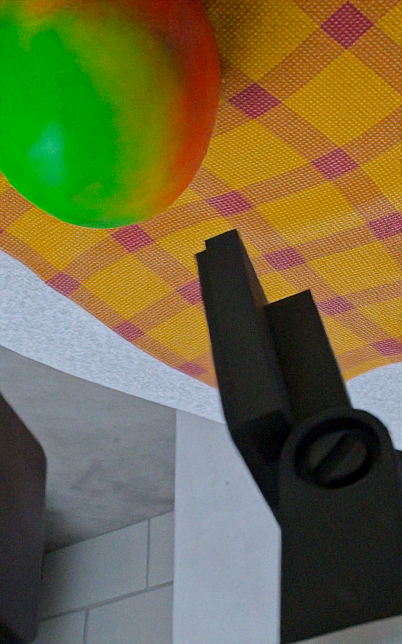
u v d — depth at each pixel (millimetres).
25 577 120
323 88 268
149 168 193
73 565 2578
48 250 324
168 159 197
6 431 131
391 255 329
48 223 313
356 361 384
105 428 2092
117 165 185
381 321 361
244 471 1563
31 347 377
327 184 300
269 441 91
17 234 319
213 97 212
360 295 348
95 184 186
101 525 2532
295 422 97
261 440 91
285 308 113
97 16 176
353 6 245
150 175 195
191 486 1627
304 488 83
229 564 1471
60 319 362
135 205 203
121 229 317
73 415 2044
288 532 79
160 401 415
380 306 354
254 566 1436
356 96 270
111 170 185
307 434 88
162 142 191
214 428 1672
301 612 73
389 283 342
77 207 191
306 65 261
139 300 350
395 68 262
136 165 189
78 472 2271
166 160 197
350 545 76
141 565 2404
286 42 255
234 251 113
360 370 389
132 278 339
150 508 2443
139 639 2266
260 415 89
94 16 176
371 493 79
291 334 109
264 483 98
